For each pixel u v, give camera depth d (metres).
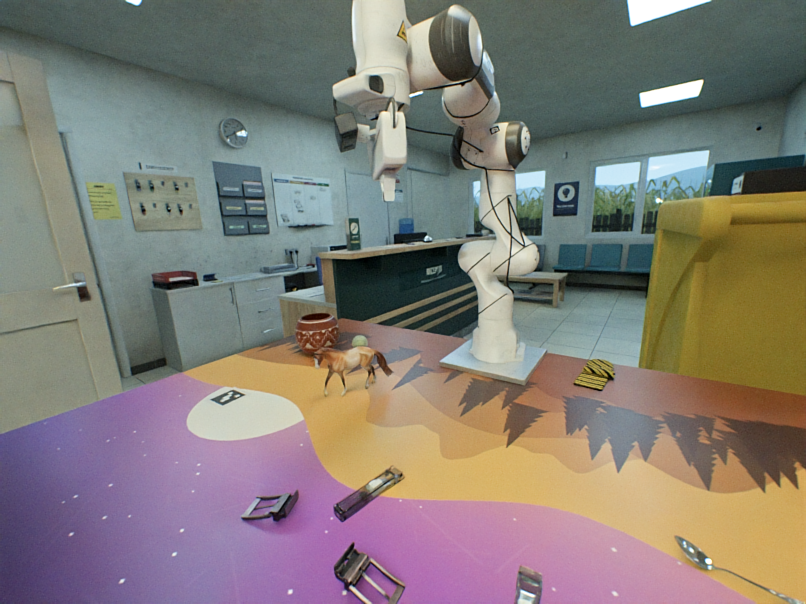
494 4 2.283
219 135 3.468
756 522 0.505
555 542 0.487
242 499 0.589
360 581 0.444
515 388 0.941
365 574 0.438
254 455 0.704
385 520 0.535
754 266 1.219
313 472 0.648
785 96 4.333
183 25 2.370
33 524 0.555
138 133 2.935
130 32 2.425
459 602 0.415
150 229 3.054
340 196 4.868
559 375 1.009
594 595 0.416
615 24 2.580
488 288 1.050
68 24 2.306
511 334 1.073
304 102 3.888
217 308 3.228
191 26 2.385
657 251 1.689
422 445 0.714
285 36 2.556
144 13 2.226
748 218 1.107
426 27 0.533
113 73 2.765
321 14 2.313
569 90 3.861
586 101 4.247
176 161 3.184
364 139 0.553
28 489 0.634
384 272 2.524
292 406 0.895
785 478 0.585
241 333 3.447
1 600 0.439
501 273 1.037
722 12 2.483
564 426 0.759
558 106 4.390
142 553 0.496
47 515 0.572
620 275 5.809
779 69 3.528
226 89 3.450
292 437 0.760
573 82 3.640
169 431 0.804
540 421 0.782
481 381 0.991
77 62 2.593
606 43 2.855
